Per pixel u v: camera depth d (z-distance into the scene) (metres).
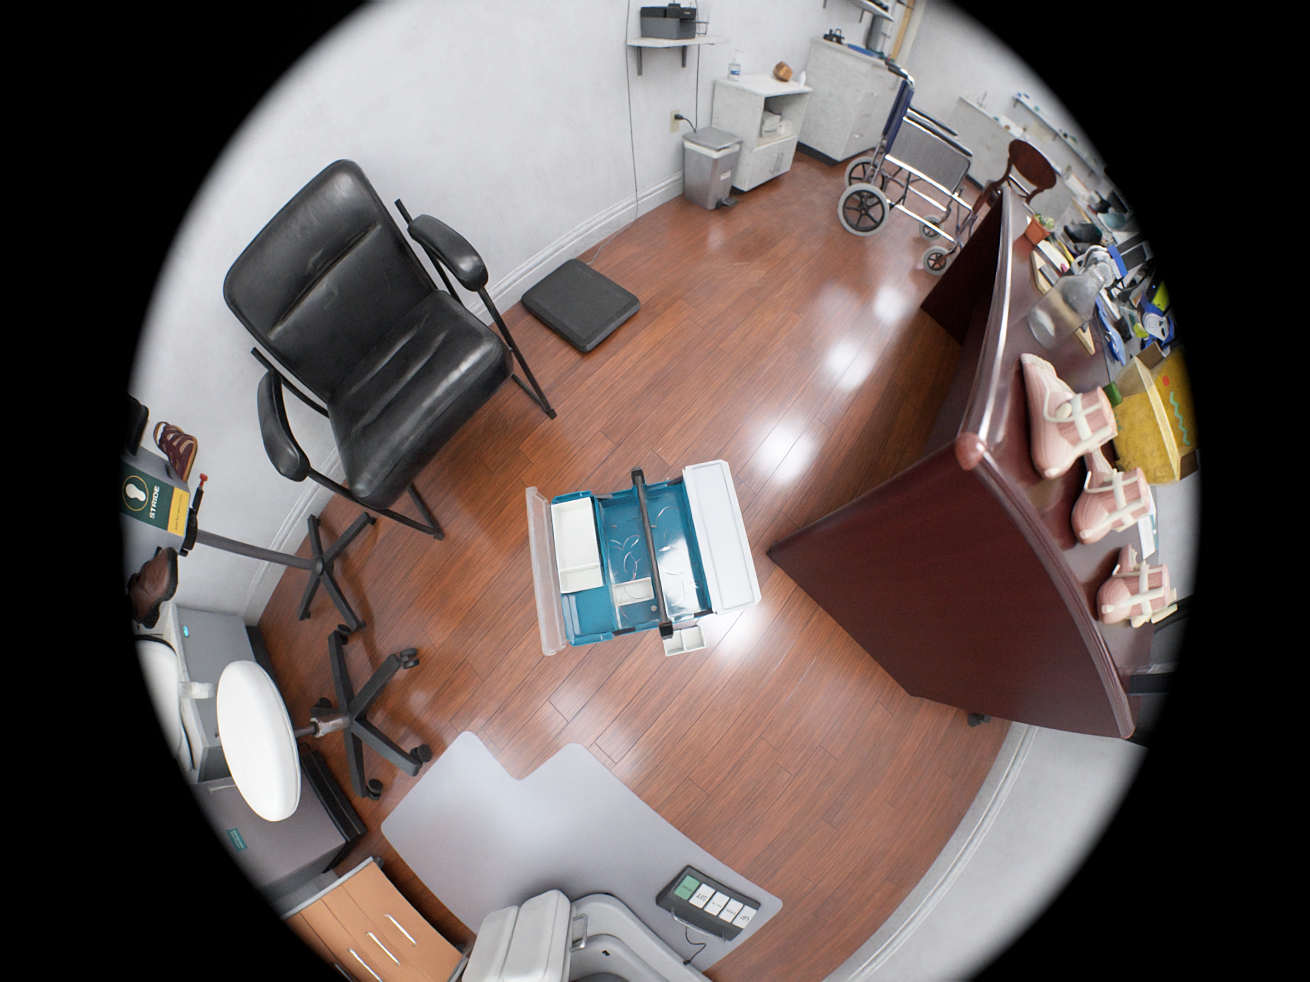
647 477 1.078
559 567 0.858
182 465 0.290
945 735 0.814
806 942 0.604
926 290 1.403
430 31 0.317
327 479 0.564
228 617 0.694
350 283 0.585
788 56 1.121
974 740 0.794
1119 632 0.194
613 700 0.887
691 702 0.886
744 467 1.088
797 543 0.779
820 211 1.564
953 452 0.302
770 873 0.715
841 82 1.209
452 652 0.913
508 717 0.864
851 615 0.817
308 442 0.859
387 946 0.342
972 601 0.399
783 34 0.954
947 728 0.821
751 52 0.999
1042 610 0.278
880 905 0.626
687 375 1.190
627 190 1.321
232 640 0.661
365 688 0.753
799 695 0.886
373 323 0.697
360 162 0.482
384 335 0.741
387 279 0.658
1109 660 0.189
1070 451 0.209
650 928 0.655
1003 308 0.347
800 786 0.803
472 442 1.116
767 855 0.737
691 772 0.827
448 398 0.663
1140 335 0.222
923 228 1.521
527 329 1.262
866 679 0.891
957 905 0.433
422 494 1.060
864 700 0.872
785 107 1.292
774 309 1.295
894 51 1.638
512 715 0.866
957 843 0.637
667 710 0.880
